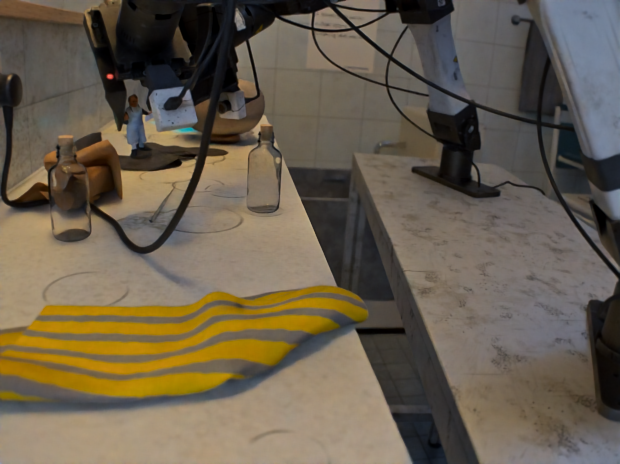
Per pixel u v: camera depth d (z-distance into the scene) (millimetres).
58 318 342
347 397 294
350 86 2237
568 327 468
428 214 785
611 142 345
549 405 354
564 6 323
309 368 319
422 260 608
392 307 2033
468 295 525
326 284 436
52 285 393
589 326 465
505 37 2249
